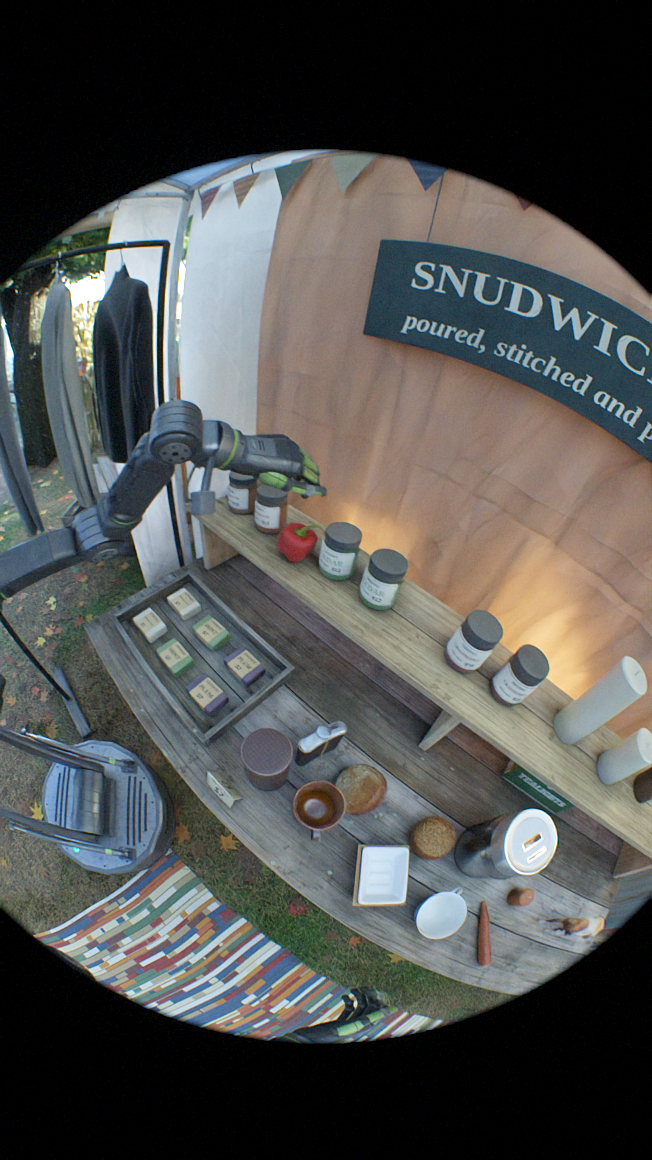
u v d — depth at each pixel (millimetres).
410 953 330
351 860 477
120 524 452
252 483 764
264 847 478
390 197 288
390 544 831
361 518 853
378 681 766
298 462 434
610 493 410
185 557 1920
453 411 553
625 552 439
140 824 796
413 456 663
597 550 474
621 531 426
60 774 821
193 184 391
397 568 587
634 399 273
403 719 703
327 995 542
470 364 475
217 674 720
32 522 609
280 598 907
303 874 449
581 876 399
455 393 526
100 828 699
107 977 369
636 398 269
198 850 948
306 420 800
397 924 381
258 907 824
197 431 330
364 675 776
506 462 539
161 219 517
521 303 311
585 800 387
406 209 303
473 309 373
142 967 490
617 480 389
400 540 807
